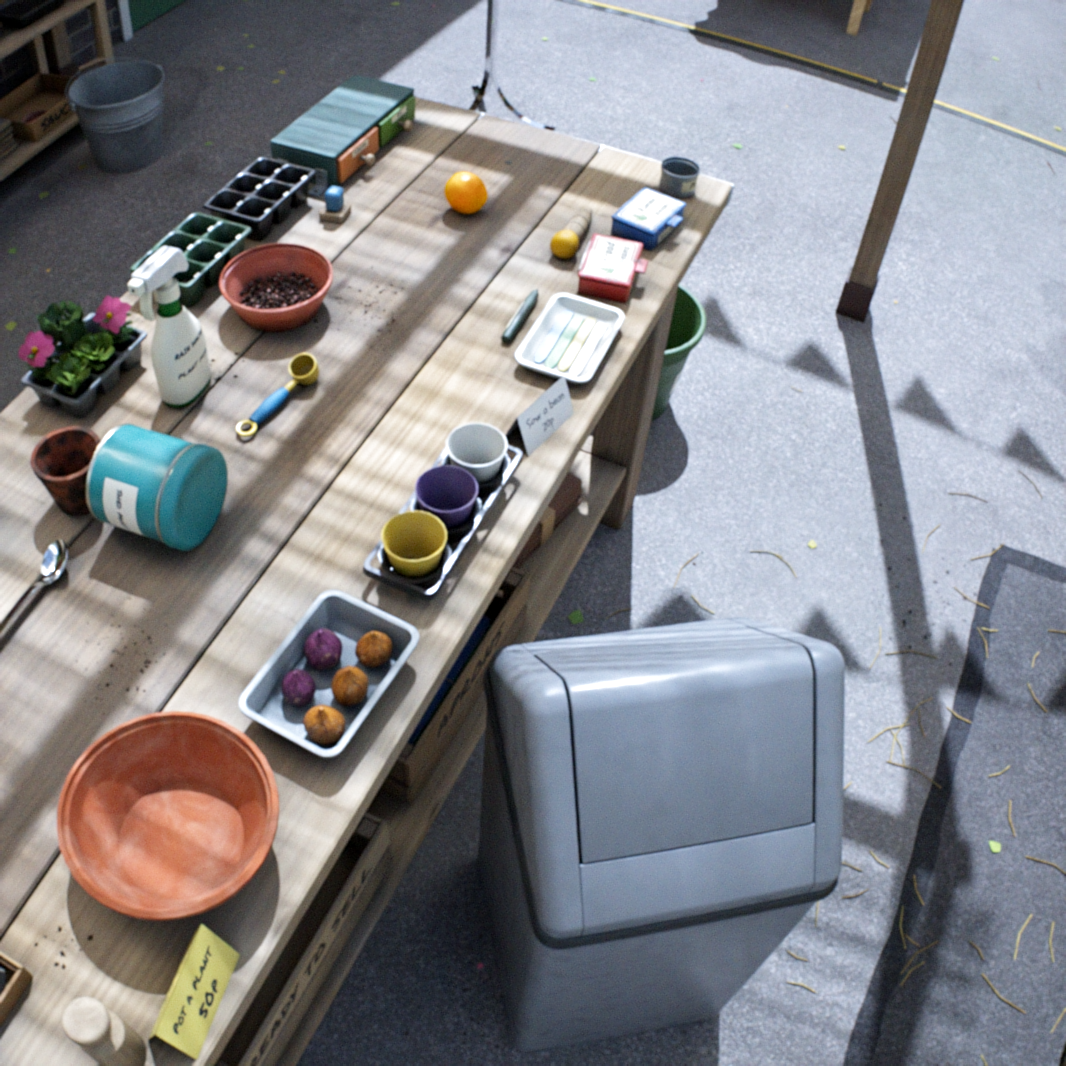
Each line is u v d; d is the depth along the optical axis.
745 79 3.659
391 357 1.472
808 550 2.306
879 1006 1.692
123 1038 0.828
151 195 3.030
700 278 2.879
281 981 1.476
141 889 0.981
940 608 2.225
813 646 1.131
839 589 2.244
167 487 1.159
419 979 1.701
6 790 1.044
